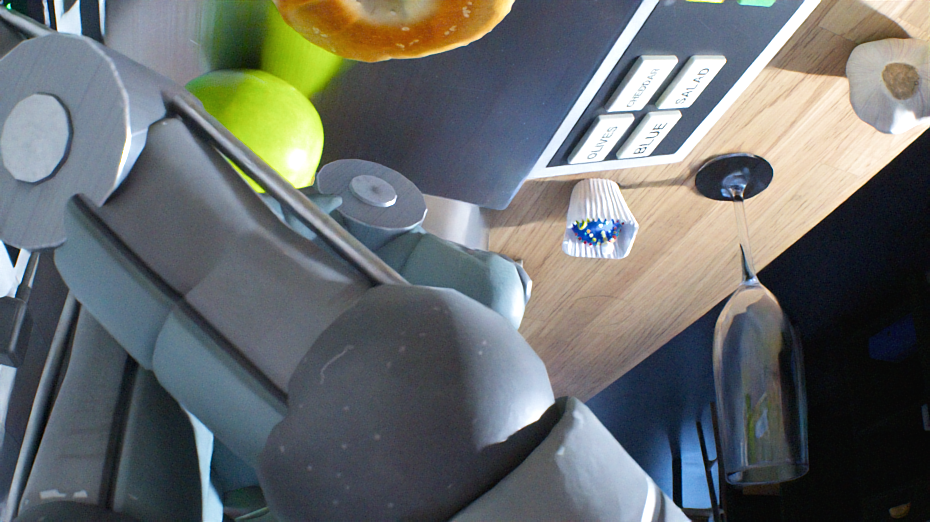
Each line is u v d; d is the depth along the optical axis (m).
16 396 0.565
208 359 0.060
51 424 0.070
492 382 0.059
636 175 0.549
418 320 0.061
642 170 0.544
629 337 0.786
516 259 0.662
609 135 0.405
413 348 0.059
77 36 0.063
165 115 0.069
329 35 0.273
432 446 0.056
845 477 2.944
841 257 2.353
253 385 0.059
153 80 0.070
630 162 0.452
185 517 0.067
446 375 0.058
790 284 2.526
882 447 2.497
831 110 0.469
